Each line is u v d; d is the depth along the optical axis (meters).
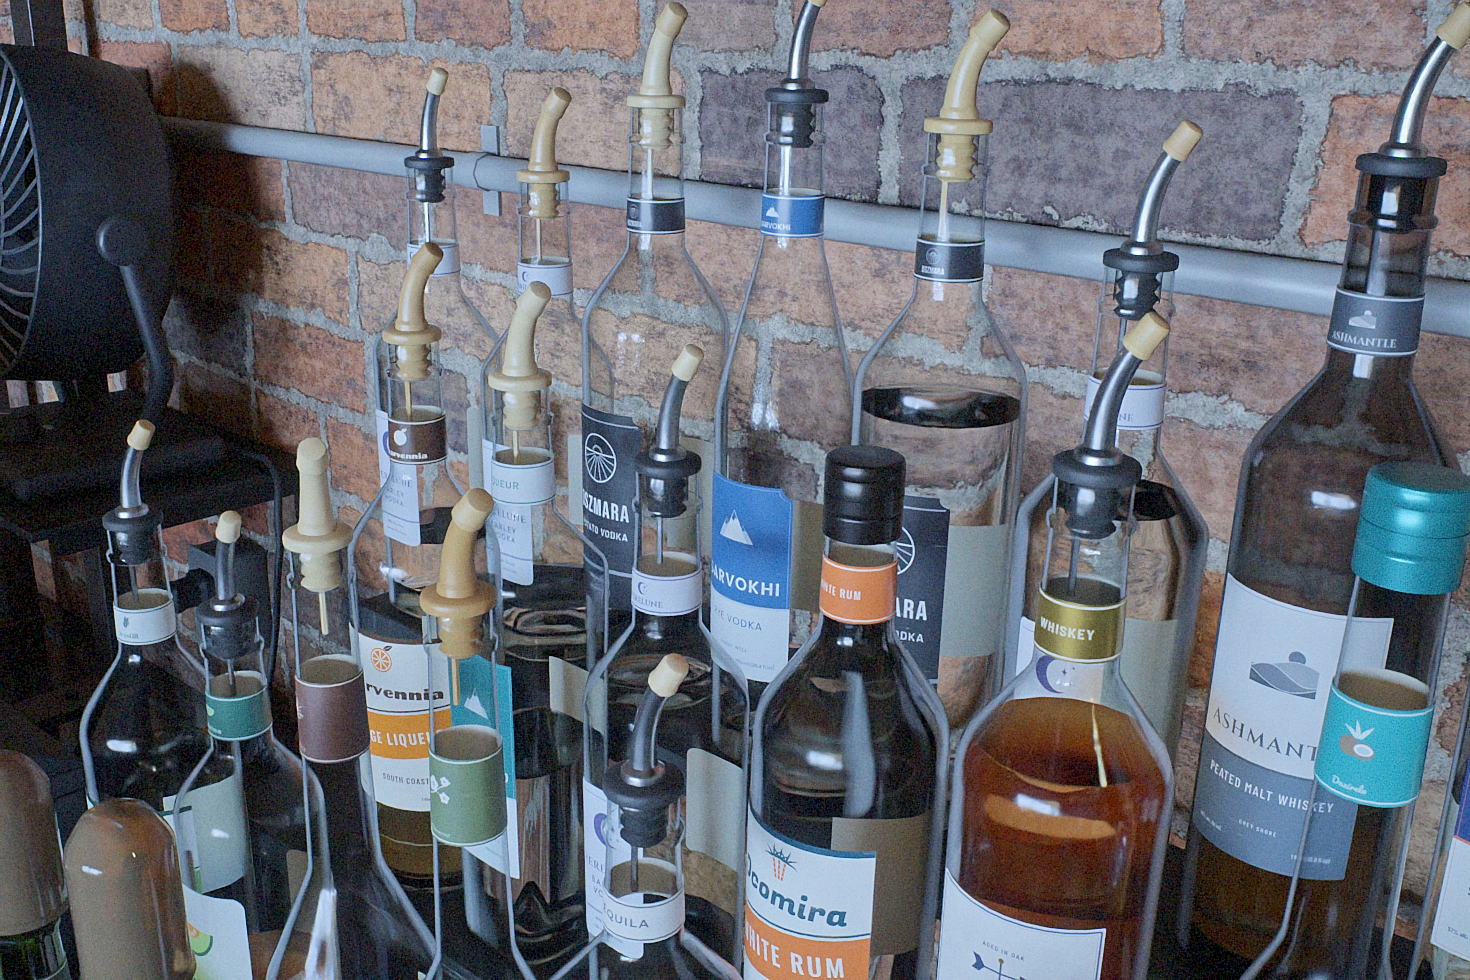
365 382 1.135
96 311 1.063
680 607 0.641
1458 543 0.412
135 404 1.258
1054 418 0.730
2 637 1.572
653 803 0.510
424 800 0.782
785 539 0.704
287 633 1.316
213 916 0.721
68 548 1.076
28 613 1.609
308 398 1.197
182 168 1.247
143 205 1.059
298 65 1.096
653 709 0.506
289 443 1.235
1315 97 0.608
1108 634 0.493
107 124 1.048
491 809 0.586
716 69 0.823
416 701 0.763
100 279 1.050
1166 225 0.666
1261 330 0.648
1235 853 0.567
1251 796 0.557
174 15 1.198
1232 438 0.669
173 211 1.084
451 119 0.990
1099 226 0.689
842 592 0.566
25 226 1.237
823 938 0.586
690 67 0.836
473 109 0.972
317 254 1.138
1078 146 0.686
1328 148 0.610
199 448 1.162
